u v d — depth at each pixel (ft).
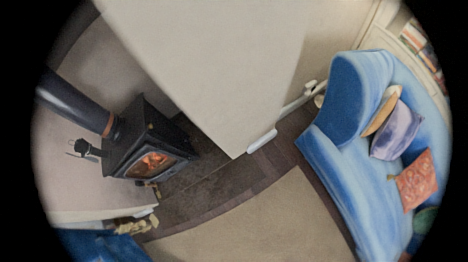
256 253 2.154
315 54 1.593
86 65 0.677
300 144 2.316
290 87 2.219
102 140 1.335
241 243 2.327
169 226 2.504
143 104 1.429
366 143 1.603
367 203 1.160
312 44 1.307
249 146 2.817
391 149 1.105
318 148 1.797
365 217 1.077
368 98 0.714
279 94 1.522
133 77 1.820
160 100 2.924
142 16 0.191
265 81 1.104
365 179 1.359
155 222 2.549
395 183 1.088
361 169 1.449
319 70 2.275
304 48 1.327
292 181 2.792
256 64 0.840
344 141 1.397
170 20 0.285
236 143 2.180
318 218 2.306
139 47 0.295
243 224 2.529
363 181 1.356
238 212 2.639
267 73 1.010
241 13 0.412
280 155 3.116
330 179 1.743
